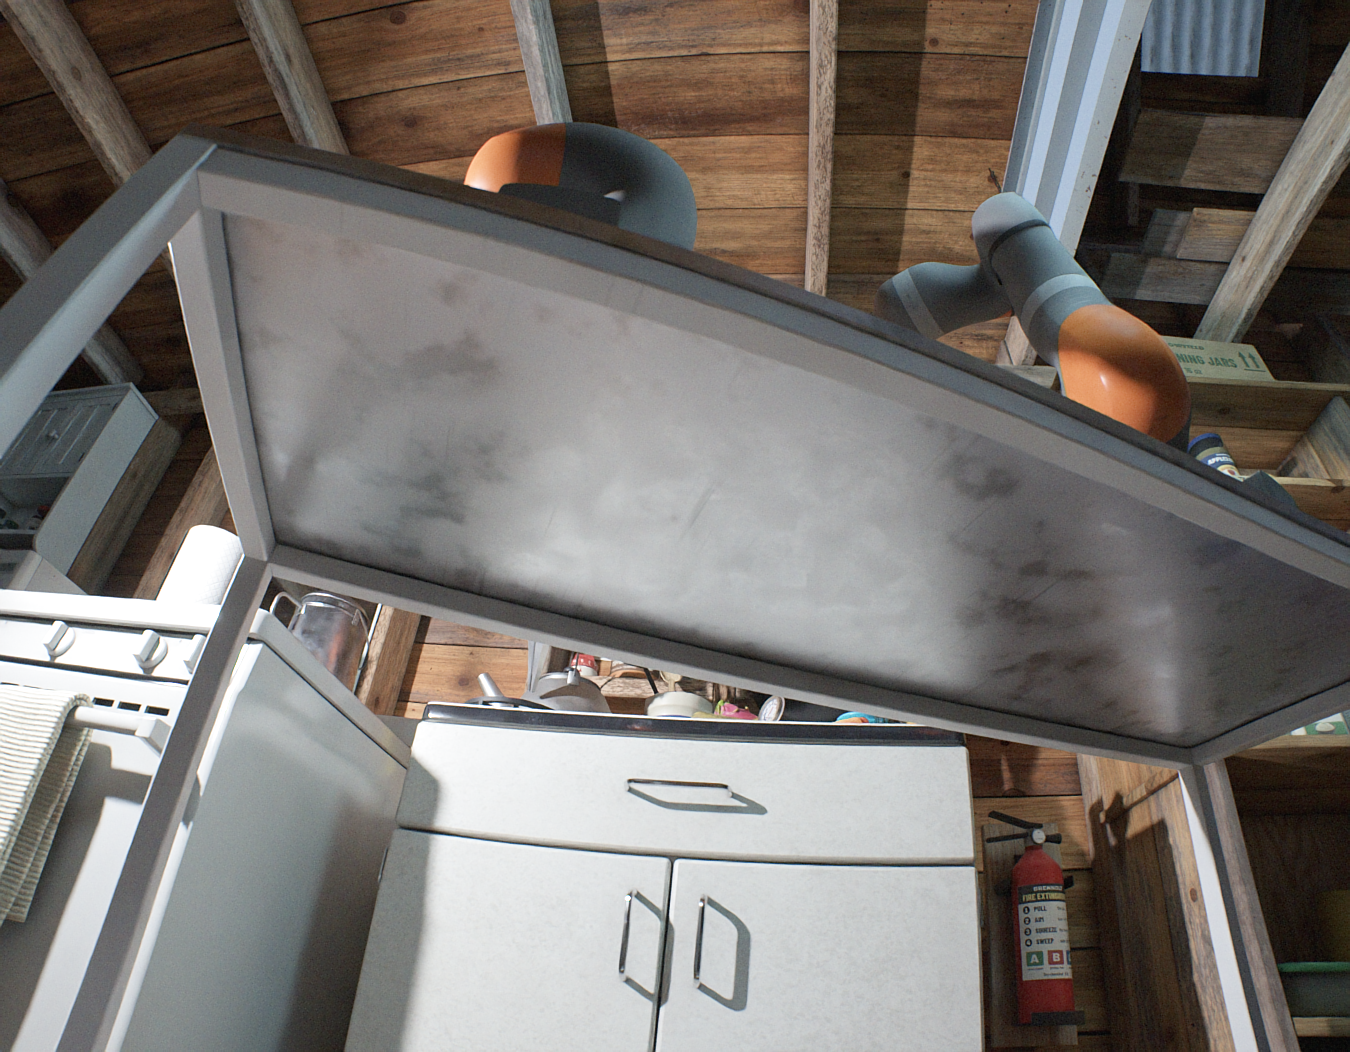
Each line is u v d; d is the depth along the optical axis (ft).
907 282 3.933
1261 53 6.891
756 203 5.893
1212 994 2.749
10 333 0.776
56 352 0.832
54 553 6.269
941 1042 2.442
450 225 1.117
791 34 4.678
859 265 6.259
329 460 1.774
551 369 1.462
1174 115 4.599
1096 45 3.362
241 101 5.362
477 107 5.386
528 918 2.940
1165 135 4.737
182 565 4.069
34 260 6.447
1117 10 3.165
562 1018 2.684
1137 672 2.254
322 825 3.435
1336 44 6.639
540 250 1.144
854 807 3.051
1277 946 3.436
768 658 2.391
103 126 5.159
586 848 3.137
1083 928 4.135
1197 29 6.976
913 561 1.865
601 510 1.830
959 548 1.798
